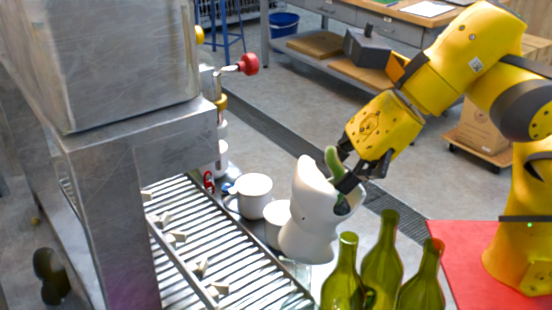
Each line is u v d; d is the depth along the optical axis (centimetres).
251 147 322.7
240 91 400.1
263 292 98.4
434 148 321.9
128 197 57.7
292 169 300.0
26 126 116.3
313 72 435.8
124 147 54.4
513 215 103.8
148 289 66.2
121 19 51.1
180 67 57.8
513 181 103.7
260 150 319.4
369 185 286.5
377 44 64.6
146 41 53.8
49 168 124.4
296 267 109.2
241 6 532.5
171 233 98.6
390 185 285.4
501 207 267.6
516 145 102.5
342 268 108.9
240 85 410.6
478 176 293.6
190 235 114.2
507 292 107.9
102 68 52.1
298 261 86.1
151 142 56.7
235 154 315.1
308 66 448.3
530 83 65.1
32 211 126.3
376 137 72.4
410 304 209.3
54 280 96.8
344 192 77.5
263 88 405.4
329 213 79.2
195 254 107.9
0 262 110.4
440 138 333.4
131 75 54.5
